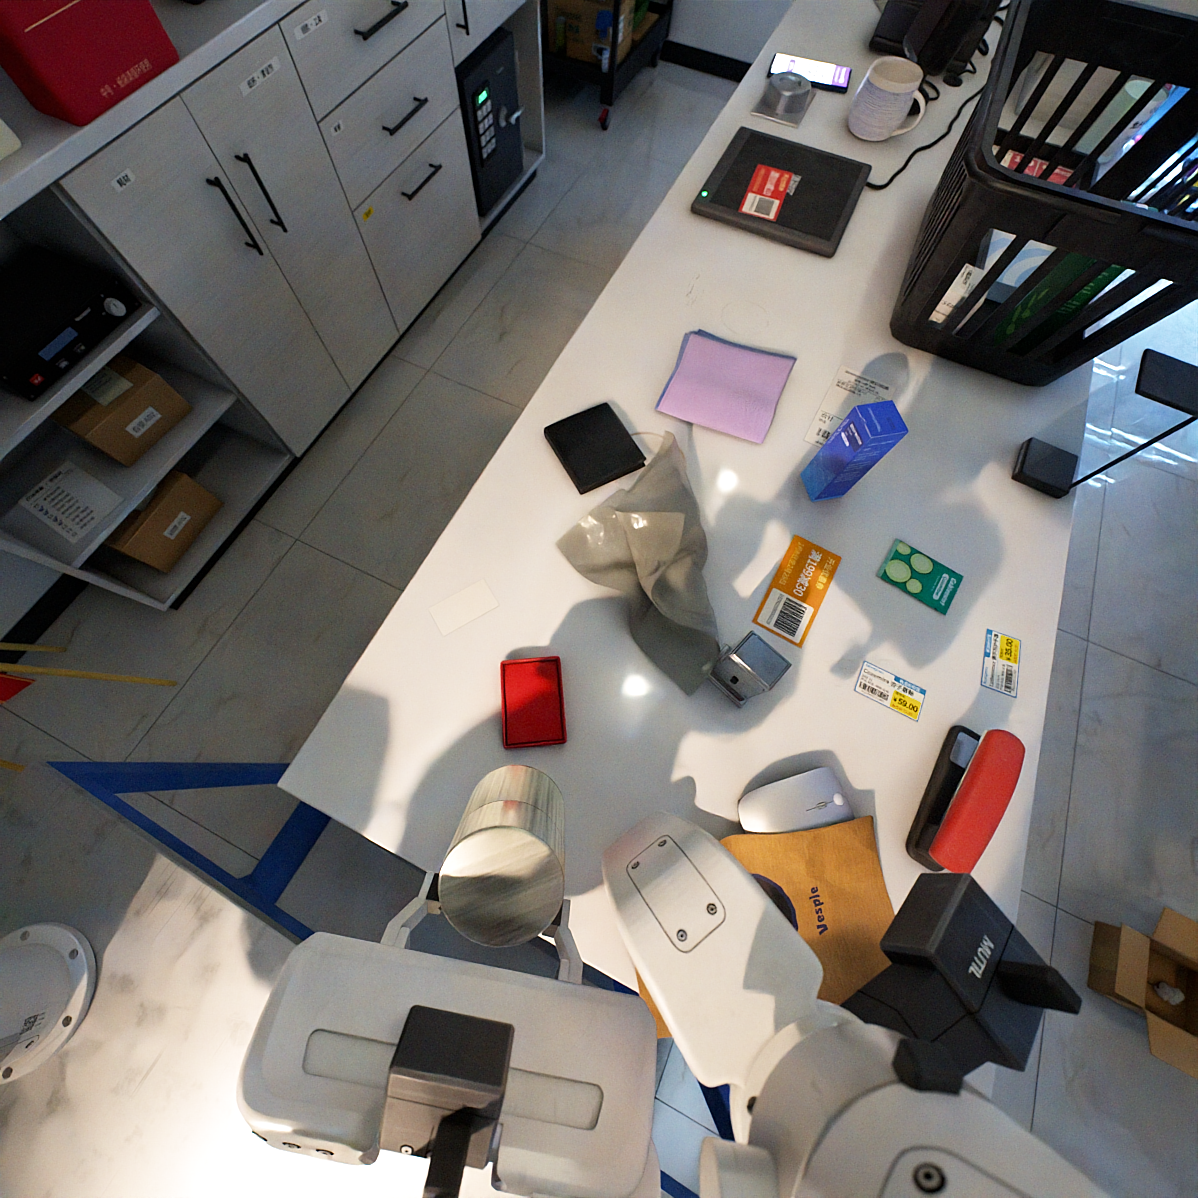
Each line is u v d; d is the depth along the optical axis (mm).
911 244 760
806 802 452
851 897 443
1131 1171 1061
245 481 1502
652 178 2215
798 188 776
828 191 775
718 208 755
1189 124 635
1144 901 1243
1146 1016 1051
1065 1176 94
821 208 760
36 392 938
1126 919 1228
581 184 2189
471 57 1597
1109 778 1346
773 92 853
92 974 467
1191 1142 1080
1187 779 1349
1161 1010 1157
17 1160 423
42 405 945
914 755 491
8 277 968
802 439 625
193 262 1051
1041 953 1198
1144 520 1638
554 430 604
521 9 1718
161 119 905
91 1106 437
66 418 1102
